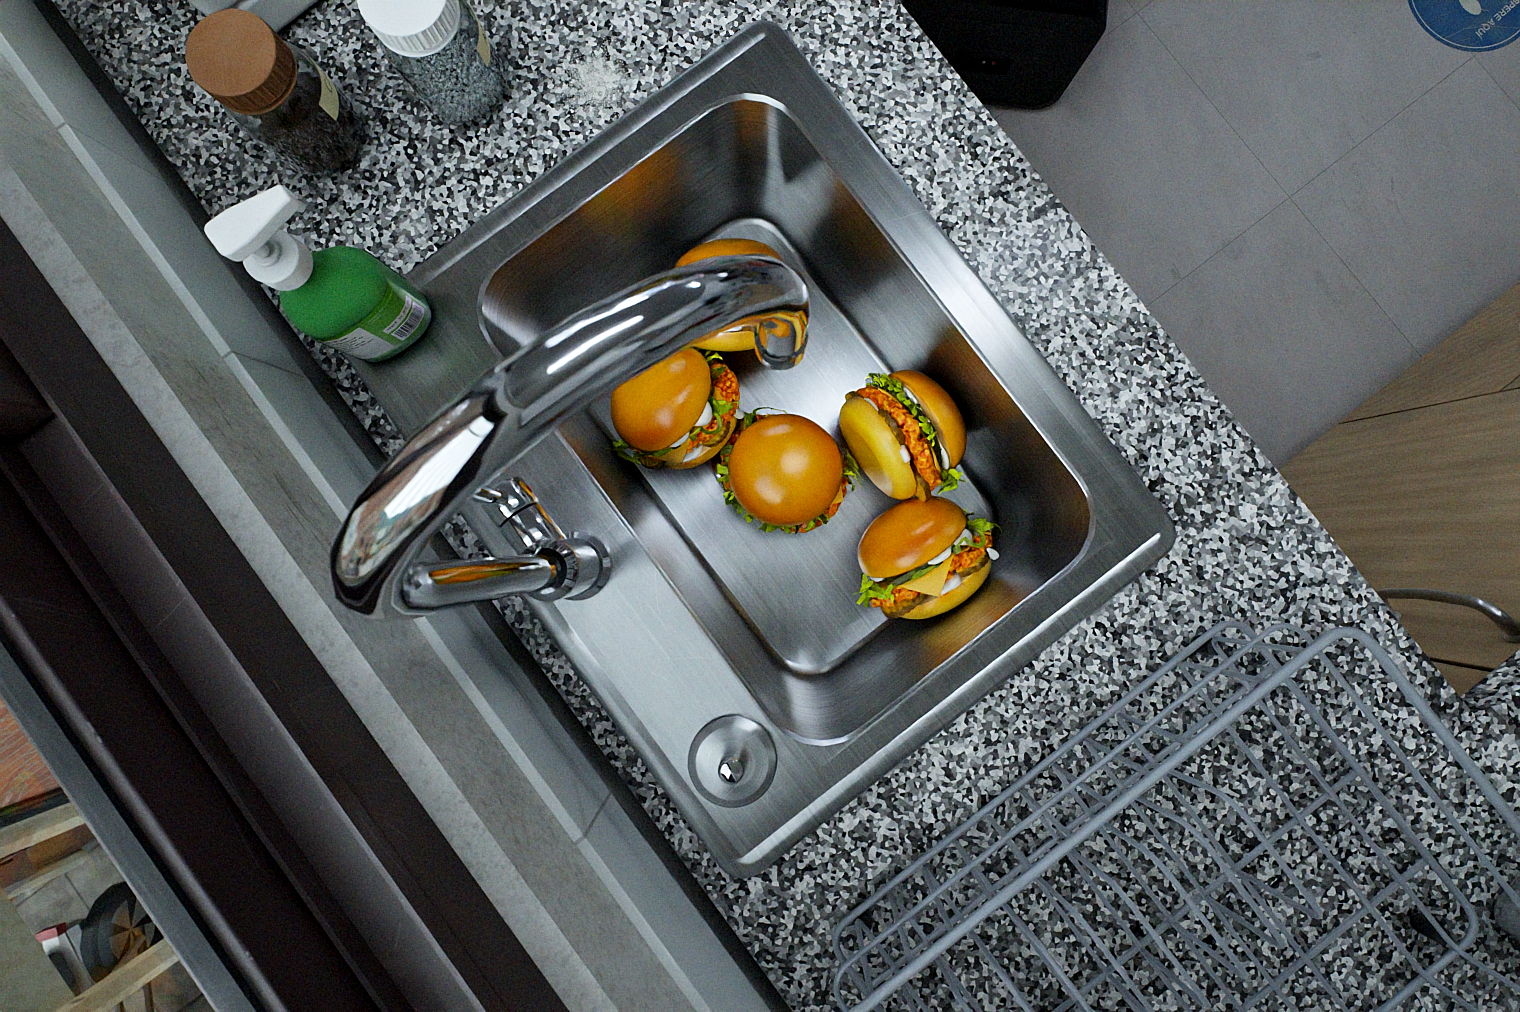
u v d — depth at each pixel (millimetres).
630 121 549
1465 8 1496
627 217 603
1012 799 523
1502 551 723
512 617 531
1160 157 1478
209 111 554
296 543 397
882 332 671
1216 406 540
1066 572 531
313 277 429
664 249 689
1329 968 516
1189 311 1459
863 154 548
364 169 551
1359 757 525
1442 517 839
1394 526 889
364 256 462
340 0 559
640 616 529
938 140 552
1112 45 1493
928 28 1282
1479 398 1027
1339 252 1466
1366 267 1464
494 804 397
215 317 473
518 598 532
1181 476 537
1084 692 528
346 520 196
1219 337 1456
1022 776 503
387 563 199
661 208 625
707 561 703
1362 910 499
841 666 685
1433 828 522
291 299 439
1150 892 496
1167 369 542
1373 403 1262
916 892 519
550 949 372
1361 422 1225
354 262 452
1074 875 520
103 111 536
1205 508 535
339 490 464
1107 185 1475
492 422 176
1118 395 540
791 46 553
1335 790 503
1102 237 1469
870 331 694
